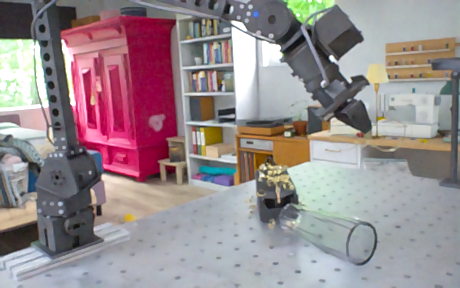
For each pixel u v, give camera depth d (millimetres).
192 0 692
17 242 3300
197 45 4655
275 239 882
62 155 799
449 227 891
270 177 997
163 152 5117
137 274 761
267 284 698
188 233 944
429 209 1006
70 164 801
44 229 844
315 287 680
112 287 719
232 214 1053
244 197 1189
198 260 804
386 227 911
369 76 2697
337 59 627
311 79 667
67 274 778
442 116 2998
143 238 930
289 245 848
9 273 786
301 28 632
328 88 632
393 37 3164
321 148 3020
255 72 4154
